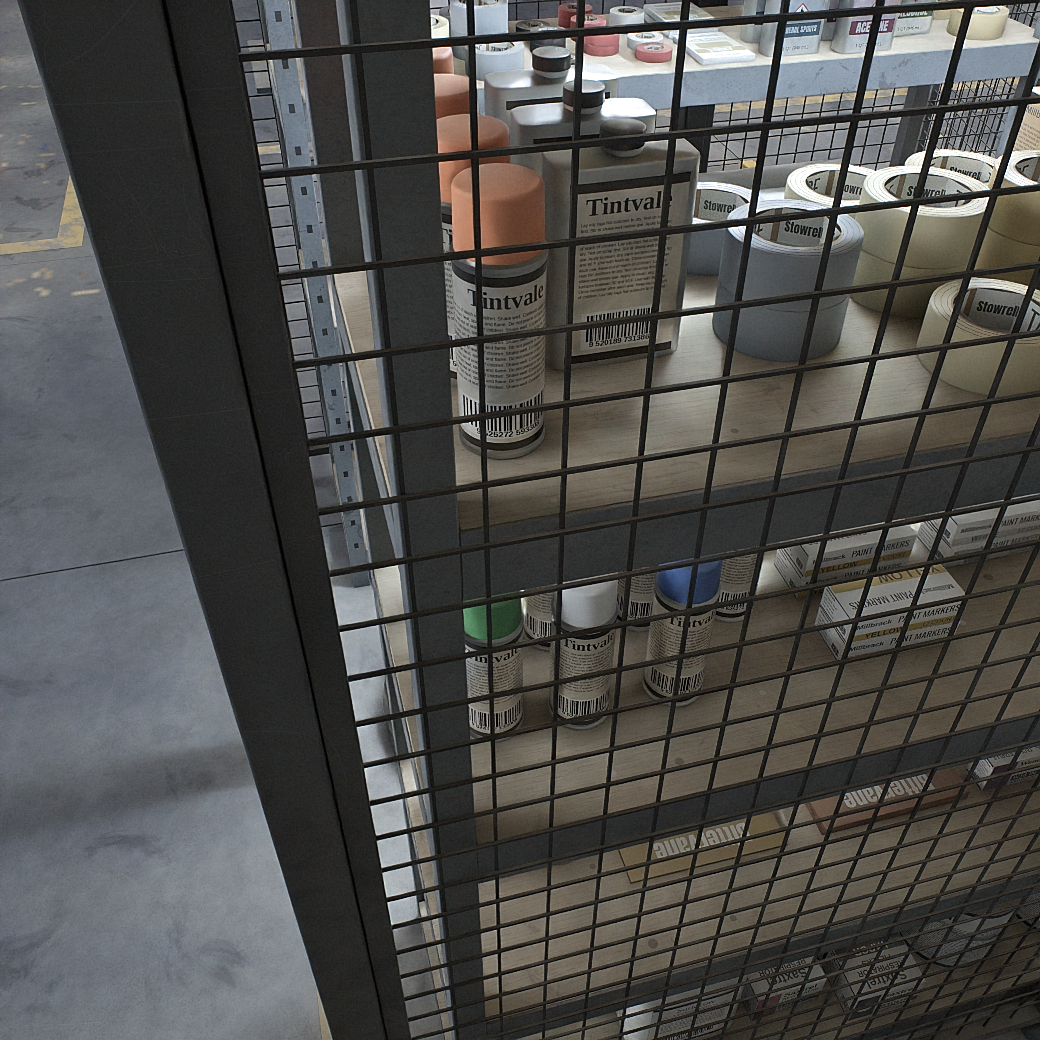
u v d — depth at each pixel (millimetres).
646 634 1146
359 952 877
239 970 1802
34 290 3709
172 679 2311
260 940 1844
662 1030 1525
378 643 2397
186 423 493
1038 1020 1632
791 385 817
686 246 790
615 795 985
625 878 1349
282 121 1768
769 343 834
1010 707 1069
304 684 637
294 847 749
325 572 597
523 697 1076
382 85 478
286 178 2212
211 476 517
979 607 1181
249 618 588
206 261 444
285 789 701
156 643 2394
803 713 1062
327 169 452
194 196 424
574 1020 1263
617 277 787
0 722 2216
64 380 3254
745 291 819
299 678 632
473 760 1015
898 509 783
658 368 835
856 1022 1424
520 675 992
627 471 730
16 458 2939
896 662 1116
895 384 818
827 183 1044
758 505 737
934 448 754
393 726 1445
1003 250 924
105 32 377
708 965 1159
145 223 426
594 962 1262
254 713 642
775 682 1094
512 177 635
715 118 5114
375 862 814
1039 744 1109
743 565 1101
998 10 2065
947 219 839
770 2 1919
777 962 1317
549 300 796
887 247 872
